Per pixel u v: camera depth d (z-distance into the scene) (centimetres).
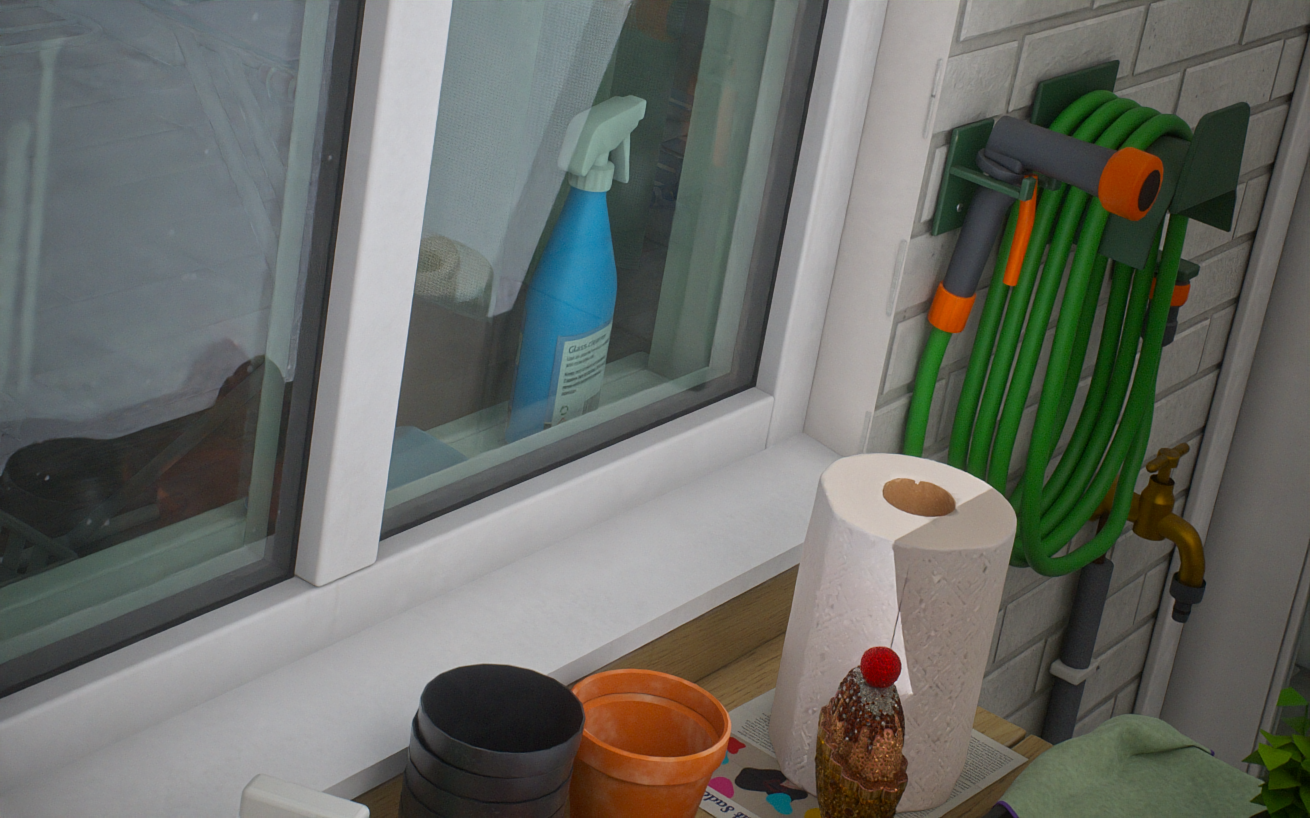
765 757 179.9
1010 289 216.1
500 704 155.5
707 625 186.1
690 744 168.2
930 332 204.2
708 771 161.7
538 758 146.9
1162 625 276.2
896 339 201.6
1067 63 210.0
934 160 196.3
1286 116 256.6
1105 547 229.8
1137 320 224.2
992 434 209.9
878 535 168.6
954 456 211.9
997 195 196.8
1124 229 202.7
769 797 175.2
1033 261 205.3
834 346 203.0
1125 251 202.7
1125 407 227.5
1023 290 206.0
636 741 169.6
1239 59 240.9
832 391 204.0
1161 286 221.6
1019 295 206.1
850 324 201.7
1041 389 229.4
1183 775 179.0
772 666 192.2
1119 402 227.5
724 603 187.5
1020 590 242.8
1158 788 176.2
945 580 169.4
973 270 200.1
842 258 200.9
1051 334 226.7
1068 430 237.6
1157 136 206.0
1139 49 221.7
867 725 162.2
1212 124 202.1
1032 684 253.1
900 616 169.9
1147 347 224.3
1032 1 200.4
